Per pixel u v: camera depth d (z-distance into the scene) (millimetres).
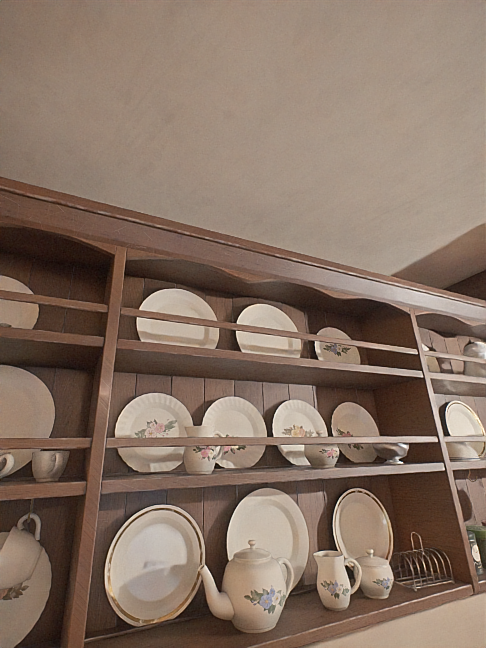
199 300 1067
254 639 655
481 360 1263
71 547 740
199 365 867
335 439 868
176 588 779
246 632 682
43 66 655
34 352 725
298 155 867
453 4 583
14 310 843
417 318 1422
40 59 644
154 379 942
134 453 835
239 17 592
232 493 925
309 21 600
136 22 594
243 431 987
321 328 1272
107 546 767
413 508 1066
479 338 1703
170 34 612
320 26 608
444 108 760
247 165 892
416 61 667
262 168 903
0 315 824
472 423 1429
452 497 966
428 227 1162
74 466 793
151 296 1000
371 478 1134
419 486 1058
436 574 950
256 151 852
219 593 700
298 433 1060
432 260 1364
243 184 954
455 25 612
